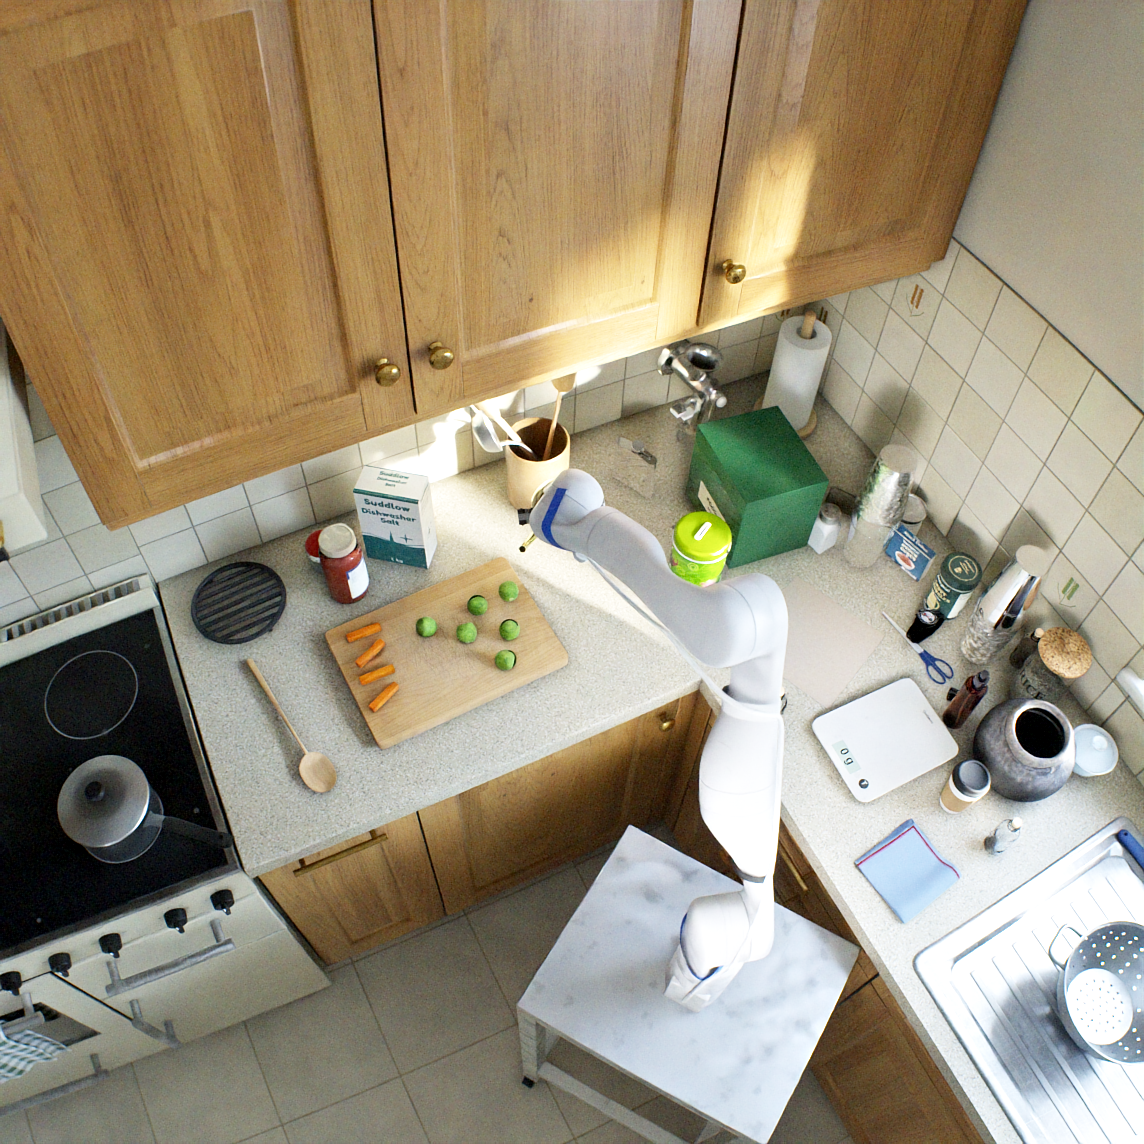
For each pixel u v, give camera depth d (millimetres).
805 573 1835
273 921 1687
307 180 993
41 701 1614
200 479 1231
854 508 1753
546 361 1371
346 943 2026
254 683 1658
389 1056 2115
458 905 2153
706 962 1177
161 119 855
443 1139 2008
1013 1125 1247
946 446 1797
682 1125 2043
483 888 2145
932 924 1438
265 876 1596
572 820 2059
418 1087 2076
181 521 1691
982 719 1574
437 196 1079
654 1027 1398
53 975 1474
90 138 833
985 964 1402
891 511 1694
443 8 903
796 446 1766
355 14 866
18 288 908
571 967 1450
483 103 1012
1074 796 1569
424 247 1126
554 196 1156
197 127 880
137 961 1566
